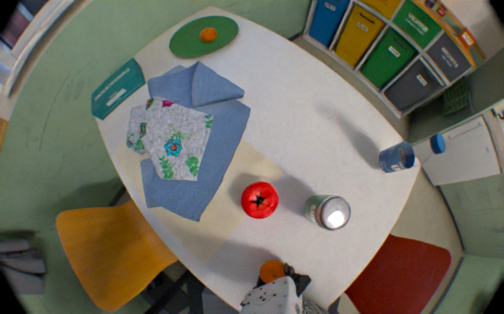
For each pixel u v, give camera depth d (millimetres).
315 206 273
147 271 455
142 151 374
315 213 263
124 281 339
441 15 329
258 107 412
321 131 396
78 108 414
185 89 423
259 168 374
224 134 391
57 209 481
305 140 390
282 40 477
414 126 1126
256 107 412
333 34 1173
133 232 548
